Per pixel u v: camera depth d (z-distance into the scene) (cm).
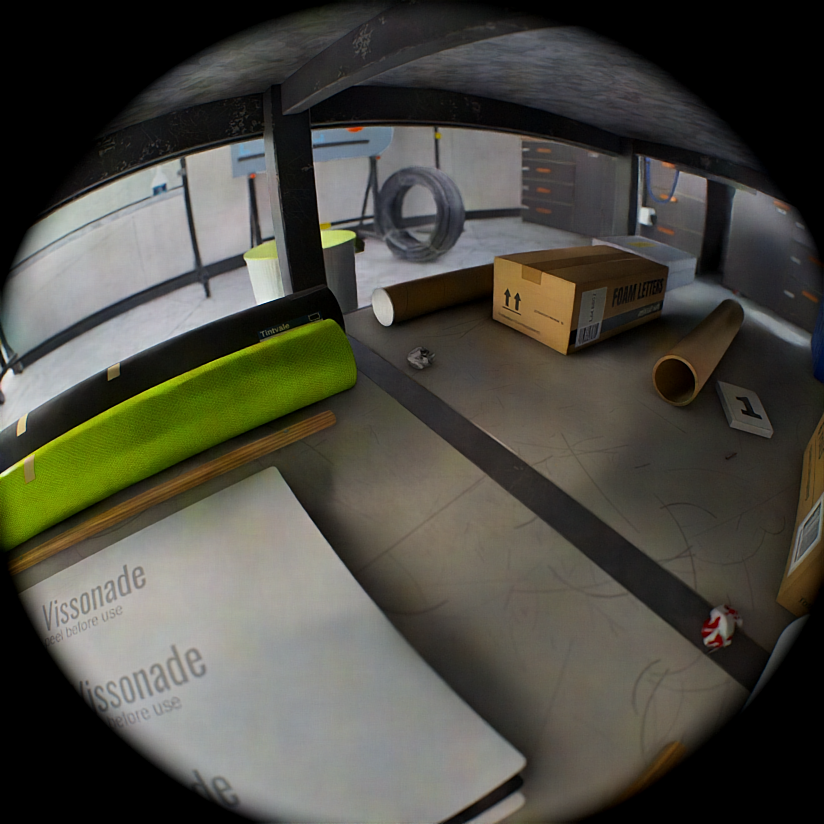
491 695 25.4
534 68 45.4
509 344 71.2
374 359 68.5
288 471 47.2
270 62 35.0
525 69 46.9
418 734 21.9
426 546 38.1
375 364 67.1
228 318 57.4
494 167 313.1
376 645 28.3
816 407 52.2
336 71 34.9
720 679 21.1
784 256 147.7
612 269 68.1
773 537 32.0
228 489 42.7
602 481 43.4
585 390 58.6
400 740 21.4
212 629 28.4
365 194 244.3
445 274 81.5
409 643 29.8
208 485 45.3
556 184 280.2
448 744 21.0
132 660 23.9
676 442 47.7
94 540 36.6
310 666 26.5
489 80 58.7
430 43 23.3
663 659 24.9
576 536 37.6
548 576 34.2
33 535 33.2
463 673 27.2
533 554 36.4
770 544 31.4
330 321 55.4
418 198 292.4
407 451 49.4
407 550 37.8
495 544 37.8
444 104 74.0
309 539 37.2
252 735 20.7
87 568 31.4
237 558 35.1
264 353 49.7
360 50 29.4
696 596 29.3
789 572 25.8
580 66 38.8
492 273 85.7
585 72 41.6
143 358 49.9
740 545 32.6
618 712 22.0
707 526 35.8
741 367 64.9
